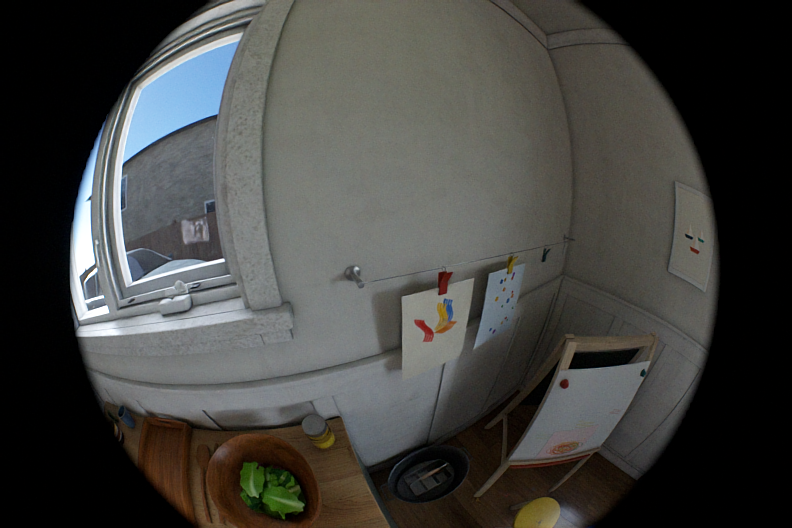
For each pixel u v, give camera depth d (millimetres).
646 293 411
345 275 384
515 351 916
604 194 589
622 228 530
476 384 824
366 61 256
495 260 578
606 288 662
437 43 282
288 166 283
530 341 993
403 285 456
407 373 474
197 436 248
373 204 371
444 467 675
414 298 401
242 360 336
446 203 439
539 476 517
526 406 1102
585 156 622
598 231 676
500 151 465
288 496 180
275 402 389
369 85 283
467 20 259
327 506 207
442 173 411
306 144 283
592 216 693
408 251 435
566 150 658
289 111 246
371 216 376
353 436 577
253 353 345
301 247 337
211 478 116
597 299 713
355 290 409
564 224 791
